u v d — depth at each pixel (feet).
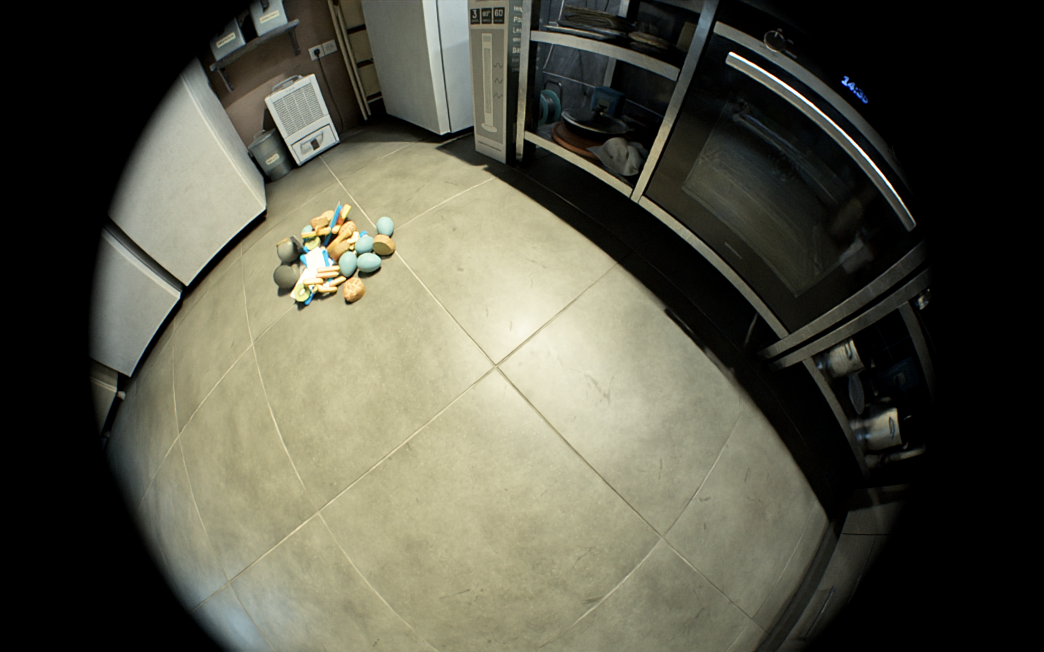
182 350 1.874
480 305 2.235
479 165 3.139
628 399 1.947
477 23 1.530
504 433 1.826
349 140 3.747
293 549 1.282
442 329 2.134
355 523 1.473
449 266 2.396
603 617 1.229
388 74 2.862
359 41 2.405
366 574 1.306
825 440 1.703
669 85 2.116
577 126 2.278
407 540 1.466
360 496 1.566
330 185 3.054
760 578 1.176
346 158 3.400
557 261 2.460
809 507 1.401
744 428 1.833
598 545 1.496
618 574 1.388
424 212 2.723
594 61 2.519
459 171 3.071
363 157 3.364
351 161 3.335
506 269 2.398
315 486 1.549
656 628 1.130
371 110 4.069
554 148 2.488
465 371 2.000
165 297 1.748
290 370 1.918
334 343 2.046
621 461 1.754
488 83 2.205
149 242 1.159
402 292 2.269
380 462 1.693
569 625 1.210
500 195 2.853
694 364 2.081
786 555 1.221
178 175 1.124
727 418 1.876
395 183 2.977
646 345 2.139
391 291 2.271
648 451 1.781
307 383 1.884
